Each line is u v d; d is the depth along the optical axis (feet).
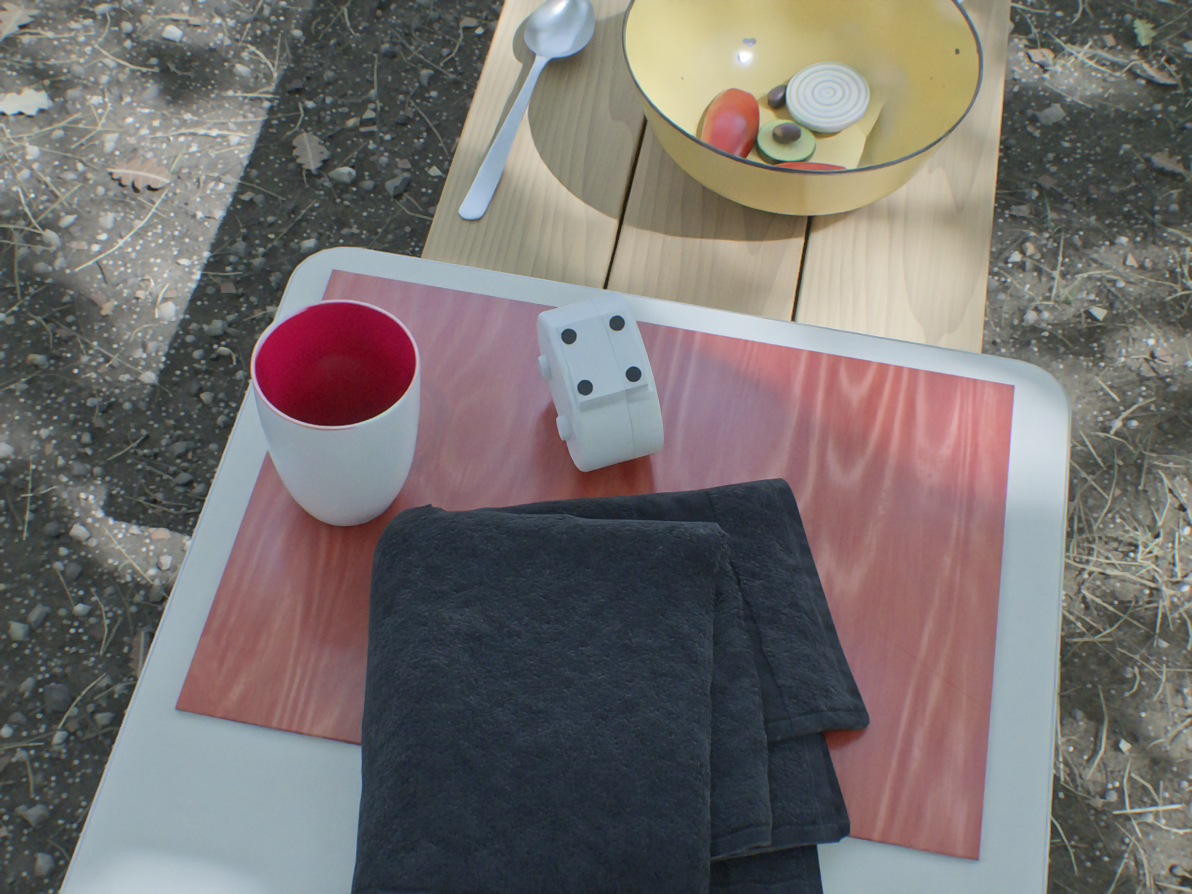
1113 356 6.638
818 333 3.746
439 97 7.344
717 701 3.145
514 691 3.109
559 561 3.248
